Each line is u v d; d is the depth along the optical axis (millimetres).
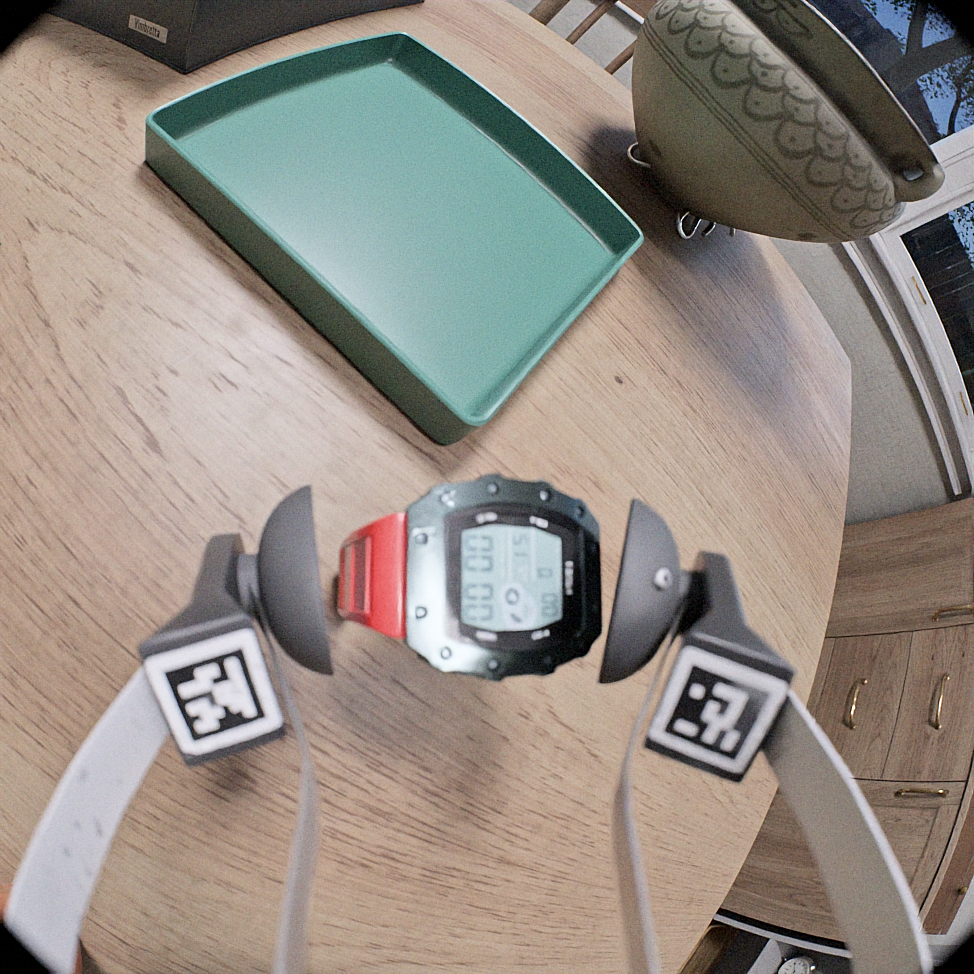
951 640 790
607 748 198
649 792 204
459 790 163
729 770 65
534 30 319
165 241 147
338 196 184
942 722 683
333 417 171
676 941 194
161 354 143
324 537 161
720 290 324
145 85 143
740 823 234
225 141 161
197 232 154
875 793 722
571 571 113
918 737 720
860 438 1173
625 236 249
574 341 235
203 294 153
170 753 119
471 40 268
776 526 295
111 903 85
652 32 186
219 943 100
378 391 181
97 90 128
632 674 91
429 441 187
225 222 148
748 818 238
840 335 991
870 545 1215
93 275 130
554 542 113
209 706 62
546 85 292
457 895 150
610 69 438
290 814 132
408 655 166
